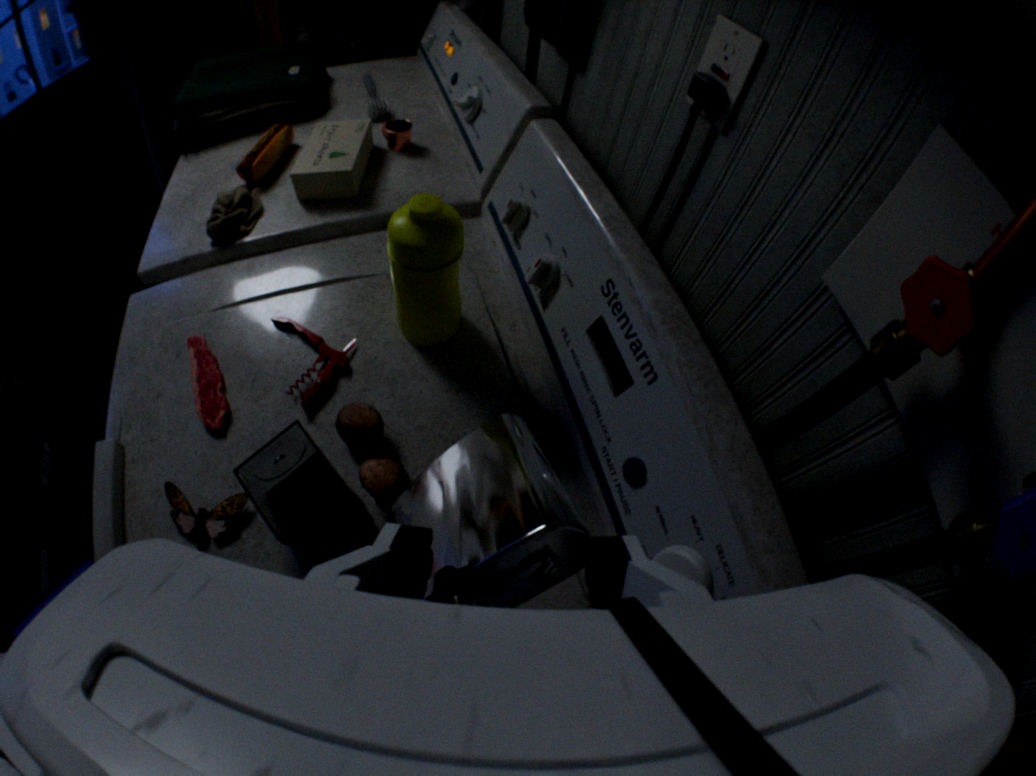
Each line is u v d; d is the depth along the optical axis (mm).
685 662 55
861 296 246
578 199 421
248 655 53
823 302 302
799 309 332
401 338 489
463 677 57
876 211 215
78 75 770
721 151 374
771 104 291
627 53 460
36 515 908
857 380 223
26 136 784
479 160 619
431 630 69
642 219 547
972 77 99
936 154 149
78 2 527
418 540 117
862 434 277
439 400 455
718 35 307
